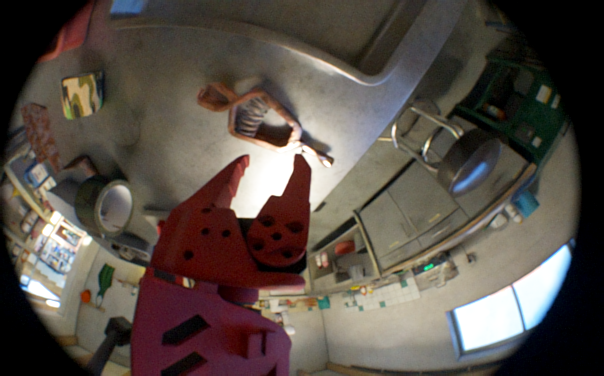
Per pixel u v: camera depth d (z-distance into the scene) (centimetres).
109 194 20.7
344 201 167.6
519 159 34.3
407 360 68.2
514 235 46.9
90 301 74.2
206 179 20.8
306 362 144.4
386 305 139.0
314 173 21.5
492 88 46.4
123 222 18.6
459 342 43.8
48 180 39.4
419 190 109.8
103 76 7.1
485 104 57.9
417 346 73.3
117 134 13.1
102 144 13.3
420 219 102.4
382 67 8.7
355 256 223.6
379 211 145.6
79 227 20.7
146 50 7.3
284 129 16.5
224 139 16.6
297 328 196.0
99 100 8.0
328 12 7.1
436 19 5.2
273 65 11.3
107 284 110.9
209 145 16.9
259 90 11.1
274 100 12.0
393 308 129.1
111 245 38.0
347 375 102.3
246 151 18.1
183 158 17.7
